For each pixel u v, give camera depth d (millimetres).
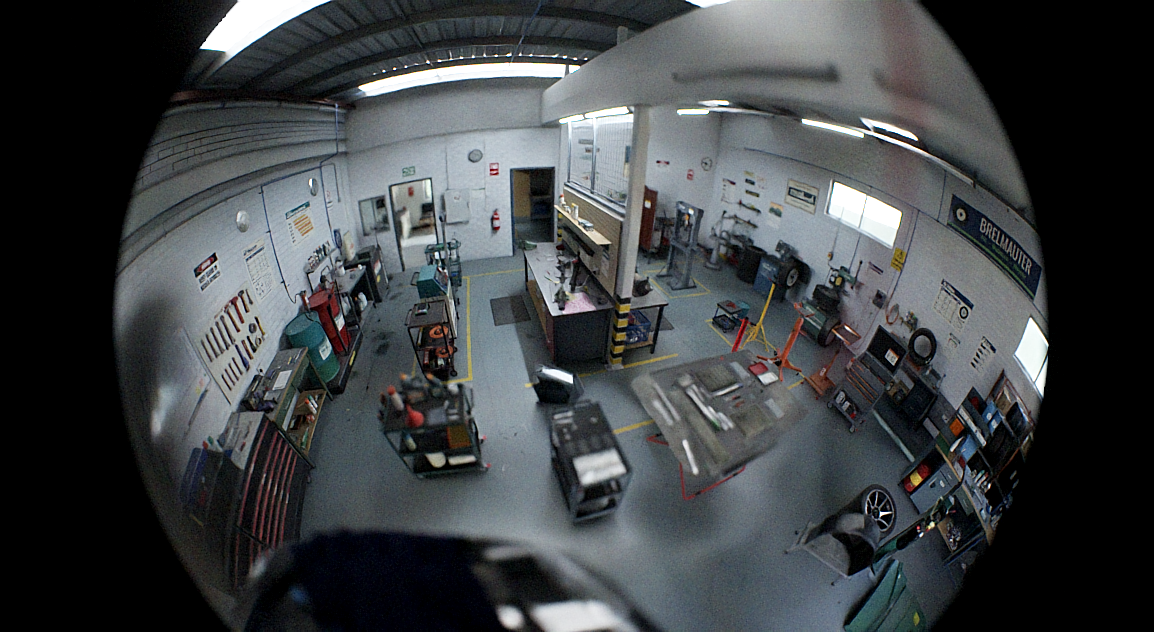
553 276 4198
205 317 1128
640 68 1925
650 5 1609
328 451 2418
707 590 1631
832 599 1120
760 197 6205
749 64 949
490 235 6733
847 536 1515
